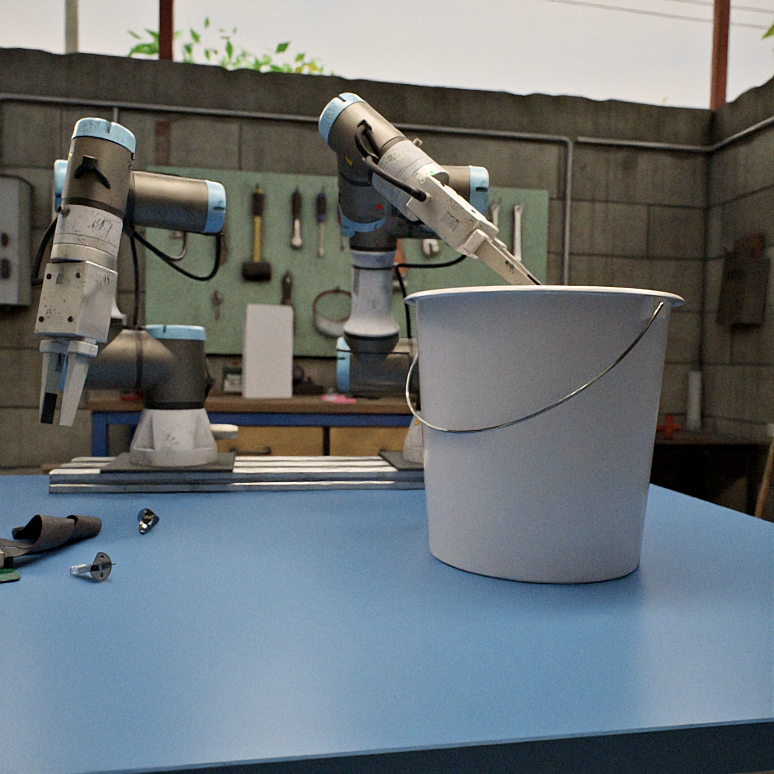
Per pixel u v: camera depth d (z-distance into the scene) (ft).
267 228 8.596
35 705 1.328
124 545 2.446
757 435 8.602
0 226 7.806
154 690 1.398
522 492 2.099
